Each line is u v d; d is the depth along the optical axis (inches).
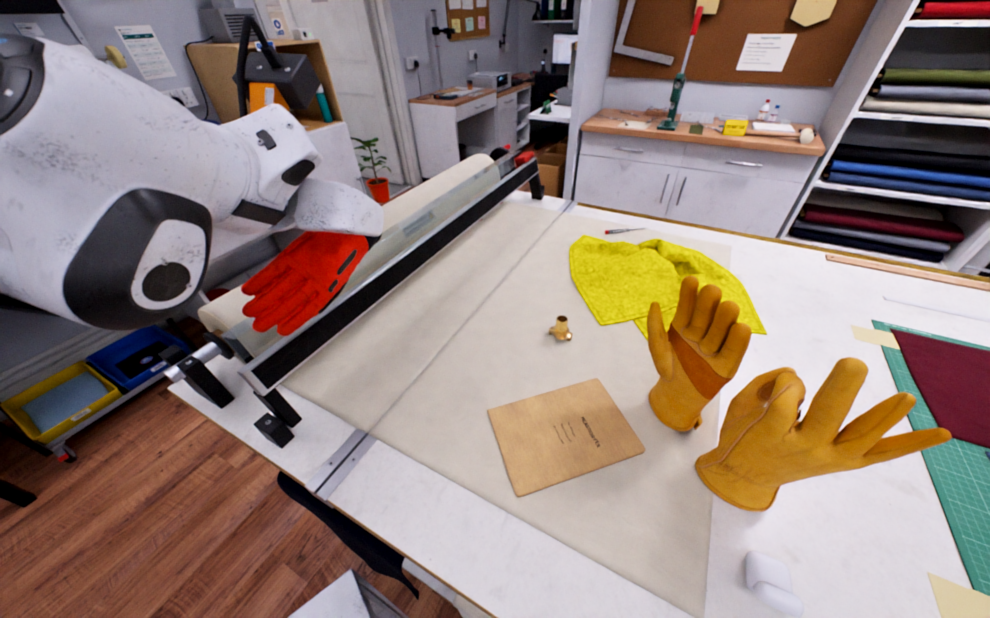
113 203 8.87
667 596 15.79
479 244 39.61
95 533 50.91
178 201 10.03
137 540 50.11
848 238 74.52
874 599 15.60
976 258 68.32
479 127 153.76
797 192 71.42
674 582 16.16
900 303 30.58
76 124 7.79
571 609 15.57
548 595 15.95
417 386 24.88
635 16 80.33
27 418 60.59
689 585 16.07
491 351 27.26
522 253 37.98
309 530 50.61
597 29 75.25
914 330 27.92
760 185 73.62
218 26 71.98
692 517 18.19
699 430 21.87
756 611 15.38
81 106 7.80
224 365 26.83
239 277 92.87
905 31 64.23
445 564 16.92
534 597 15.91
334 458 21.06
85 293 8.89
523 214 45.09
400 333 28.99
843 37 68.04
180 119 9.84
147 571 47.29
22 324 64.77
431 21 128.95
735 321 16.42
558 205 47.03
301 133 12.93
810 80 73.49
